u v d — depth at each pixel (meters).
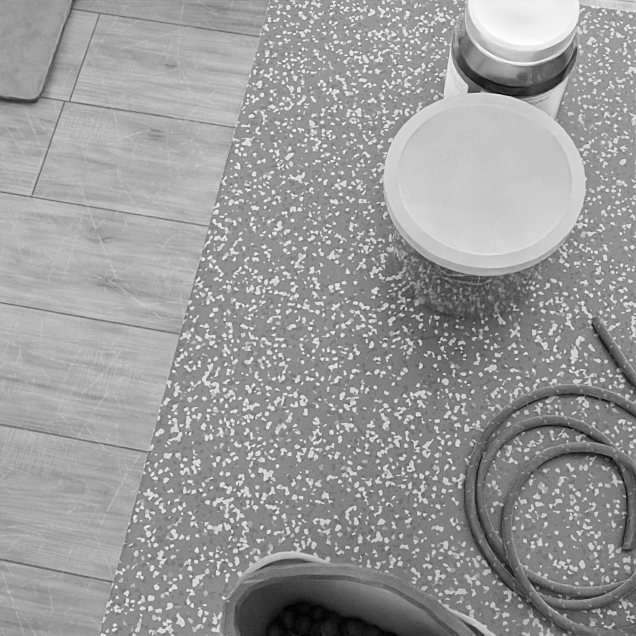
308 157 0.642
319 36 0.678
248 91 0.662
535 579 0.534
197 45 1.785
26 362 1.561
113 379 1.548
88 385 1.545
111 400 1.535
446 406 0.577
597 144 0.642
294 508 0.556
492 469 0.563
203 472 0.565
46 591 1.428
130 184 1.679
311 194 0.632
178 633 0.532
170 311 1.589
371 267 0.612
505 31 0.546
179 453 0.570
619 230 0.618
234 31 1.795
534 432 0.570
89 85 1.756
